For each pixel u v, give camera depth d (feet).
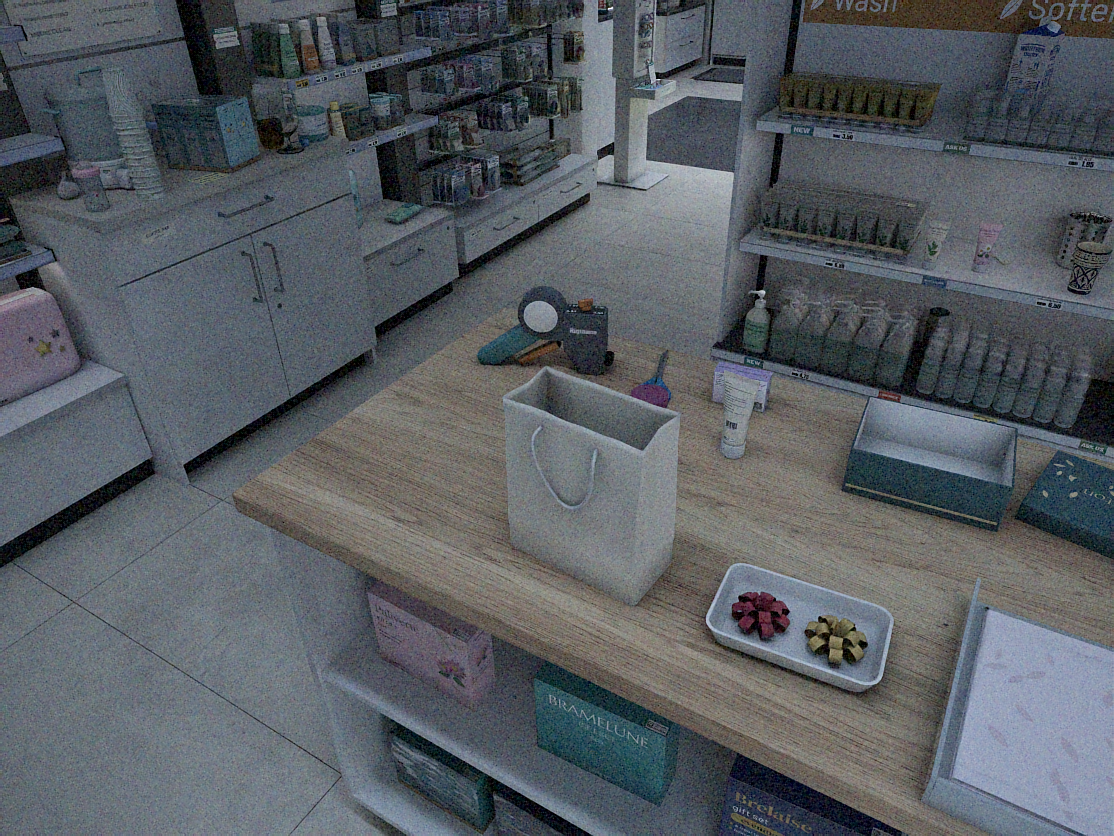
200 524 7.974
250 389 8.792
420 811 5.097
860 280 8.581
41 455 7.448
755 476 3.786
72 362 7.843
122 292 7.209
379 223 11.319
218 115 7.583
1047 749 2.508
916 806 2.423
